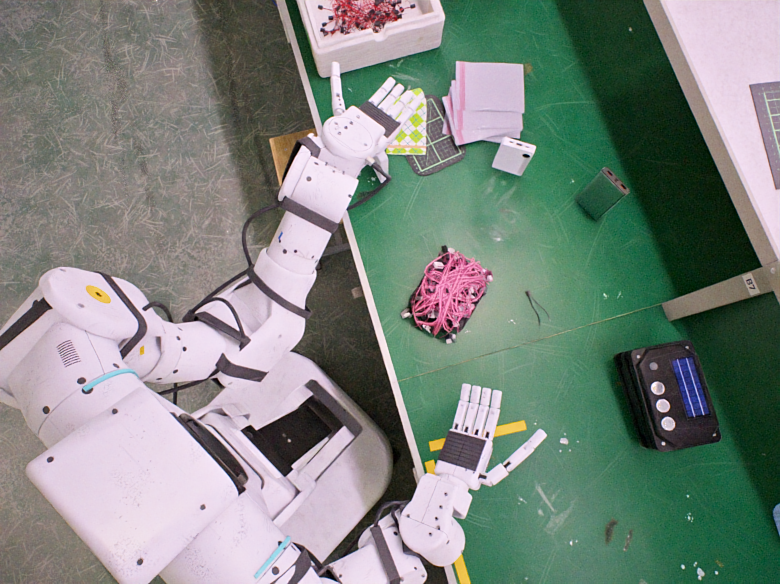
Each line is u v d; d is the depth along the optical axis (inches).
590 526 41.37
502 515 41.54
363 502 55.57
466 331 44.44
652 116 48.29
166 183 78.73
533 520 41.46
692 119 48.21
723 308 44.75
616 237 46.03
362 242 46.03
